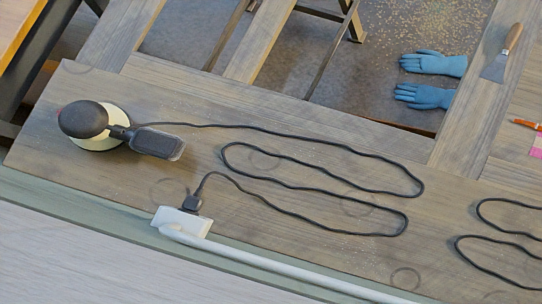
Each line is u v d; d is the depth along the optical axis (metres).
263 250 1.057
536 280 1.088
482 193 1.117
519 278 1.089
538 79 1.405
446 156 1.366
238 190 1.117
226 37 1.886
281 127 1.138
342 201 1.114
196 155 1.129
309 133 1.136
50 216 0.606
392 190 1.118
